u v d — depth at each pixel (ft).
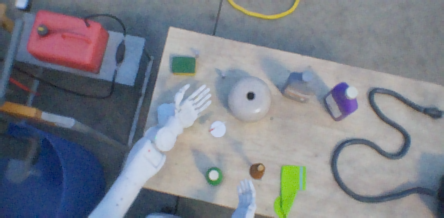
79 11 8.591
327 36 8.508
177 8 8.623
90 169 7.024
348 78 5.232
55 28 6.794
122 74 7.209
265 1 8.668
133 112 8.129
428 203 4.900
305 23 8.567
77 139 8.004
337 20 8.587
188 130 5.072
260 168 4.364
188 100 4.734
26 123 8.067
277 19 8.582
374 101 5.107
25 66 8.321
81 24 6.812
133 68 7.235
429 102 5.170
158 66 8.342
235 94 4.771
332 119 5.114
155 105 5.138
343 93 4.530
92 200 6.977
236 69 5.248
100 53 7.060
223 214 7.715
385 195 4.916
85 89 8.224
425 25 8.578
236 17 8.584
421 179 4.961
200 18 8.578
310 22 8.573
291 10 8.550
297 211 4.869
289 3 8.663
